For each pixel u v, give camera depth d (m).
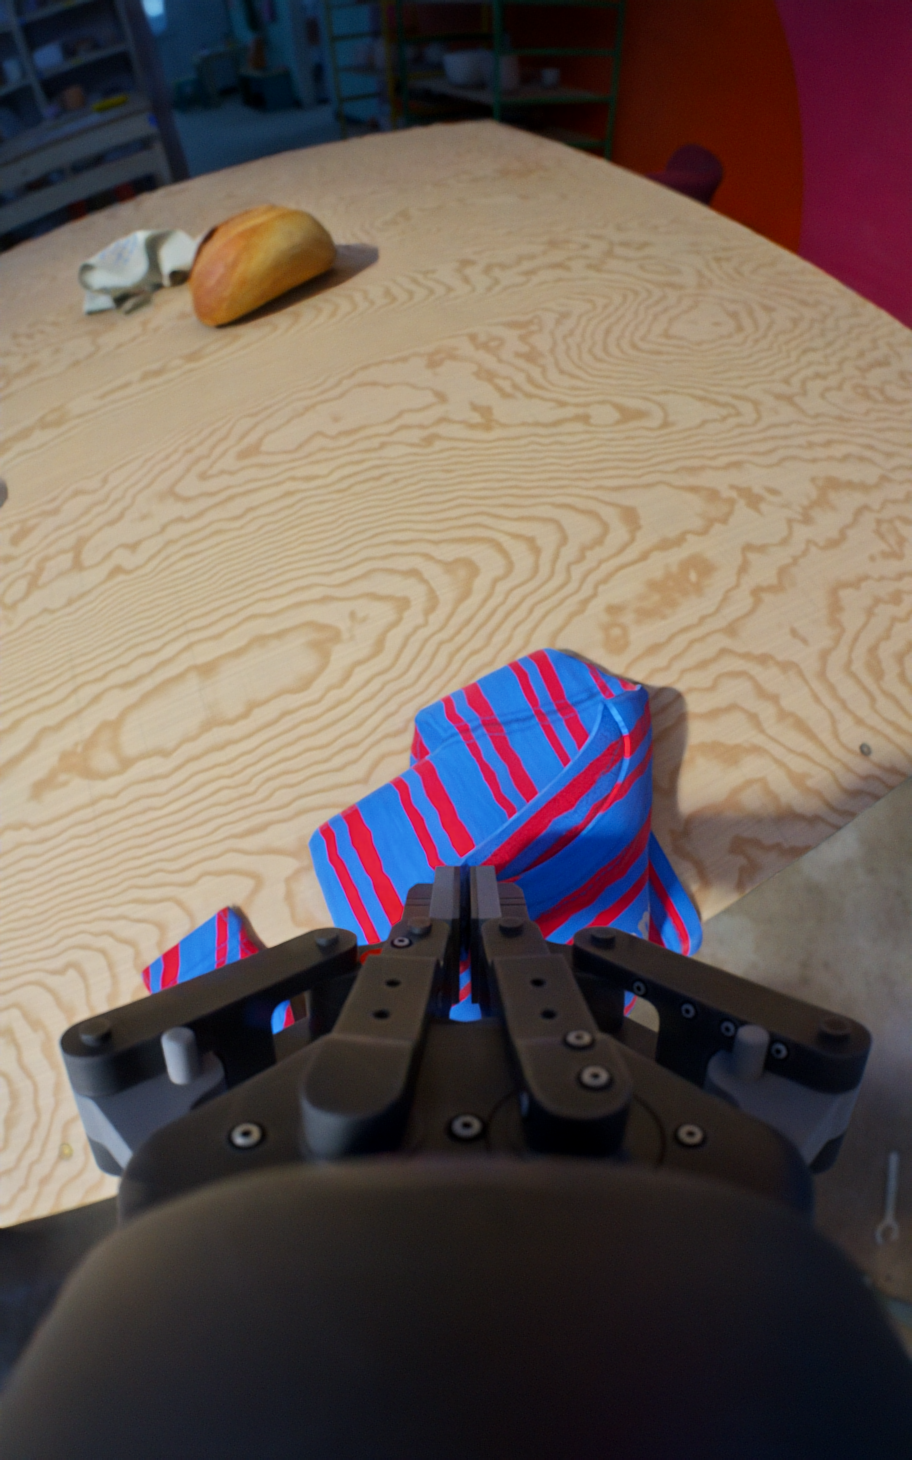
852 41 0.963
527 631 0.287
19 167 1.325
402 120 2.497
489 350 0.403
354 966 0.113
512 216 0.545
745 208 1.677
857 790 0.245
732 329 0.425
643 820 0.216
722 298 0.452
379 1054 0.068
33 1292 0.741
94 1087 0.071
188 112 5.563
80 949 0.222
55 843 0.243
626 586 0.298
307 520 0.326
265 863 0.239
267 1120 0.064
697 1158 0.057
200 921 0.228
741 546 0.311
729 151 1.575
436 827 0.225
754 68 1.272
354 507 0.329
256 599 0.301
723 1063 0.083
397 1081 0.063
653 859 0.231
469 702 0.253
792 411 0.372
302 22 3.844
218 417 0.378
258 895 0.233
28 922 0.226
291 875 0.237
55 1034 0.205
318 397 0.382
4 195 2.494
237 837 0.244
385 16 1.846
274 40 4.374
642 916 0.205
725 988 0.092
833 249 1.483
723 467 0.341
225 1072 0.088
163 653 0.288
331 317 0.438
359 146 0.740
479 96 1.743
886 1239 0.771
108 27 2.092
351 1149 0.057
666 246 0.508
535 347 0.405
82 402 0.405
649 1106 0.067
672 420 0.362
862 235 1.365
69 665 0.287
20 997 0.211
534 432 0.356
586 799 0.206
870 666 0.275
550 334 0.414
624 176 0.633
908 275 1.311
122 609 0.302
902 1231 0.773
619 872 0.203
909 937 1.033
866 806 0.242
